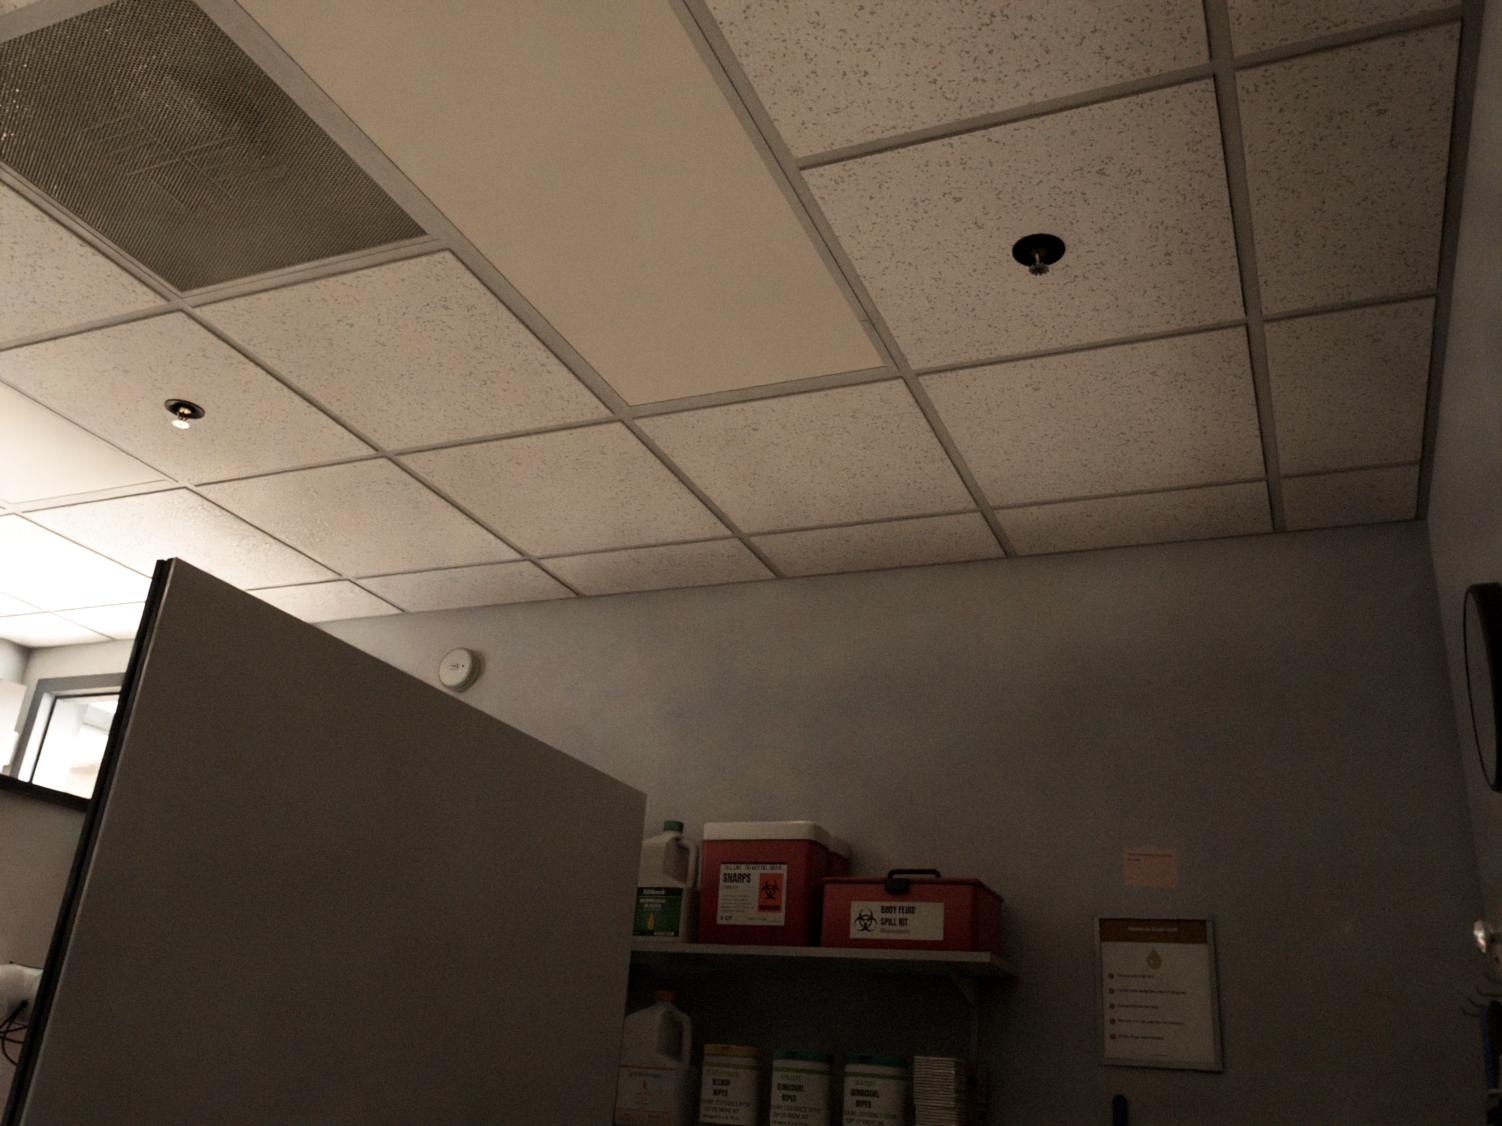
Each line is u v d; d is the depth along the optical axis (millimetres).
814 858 2824
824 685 3247
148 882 1545
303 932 1770
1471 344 1928
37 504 3327
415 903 1992
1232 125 1771
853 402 2528
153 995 1537
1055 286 2130
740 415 2610
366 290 2295
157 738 1577
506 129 1888
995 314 2217
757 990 3009
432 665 3786
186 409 2759
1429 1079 2420
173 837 1585
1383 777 2652
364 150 1956
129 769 1535
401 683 2010
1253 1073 2540
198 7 1799
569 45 1727
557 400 2610
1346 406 2404
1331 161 1812
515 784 2269
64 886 3191
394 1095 1908
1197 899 2704
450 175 1994
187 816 1607
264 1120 1676
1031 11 1609
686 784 3295
